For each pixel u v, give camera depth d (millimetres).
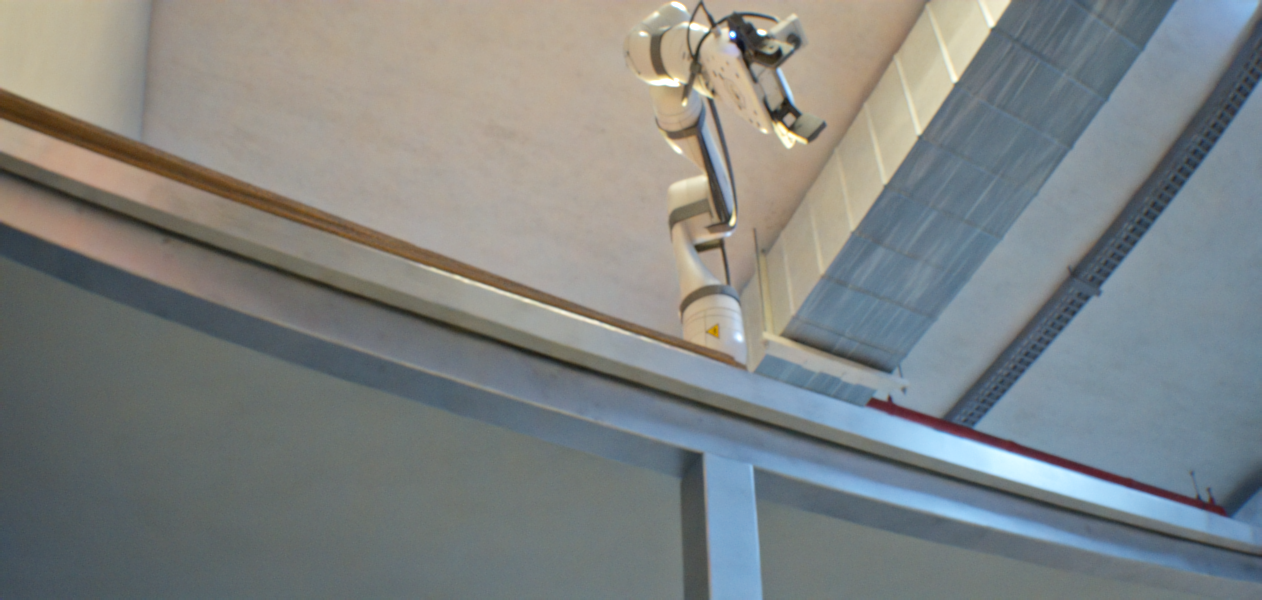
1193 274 3411
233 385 708
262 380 704
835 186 2887
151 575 924
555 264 3369
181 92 2858
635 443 682
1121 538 839
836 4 2699
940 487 772
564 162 3077
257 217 617
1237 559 915
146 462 782
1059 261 3365
